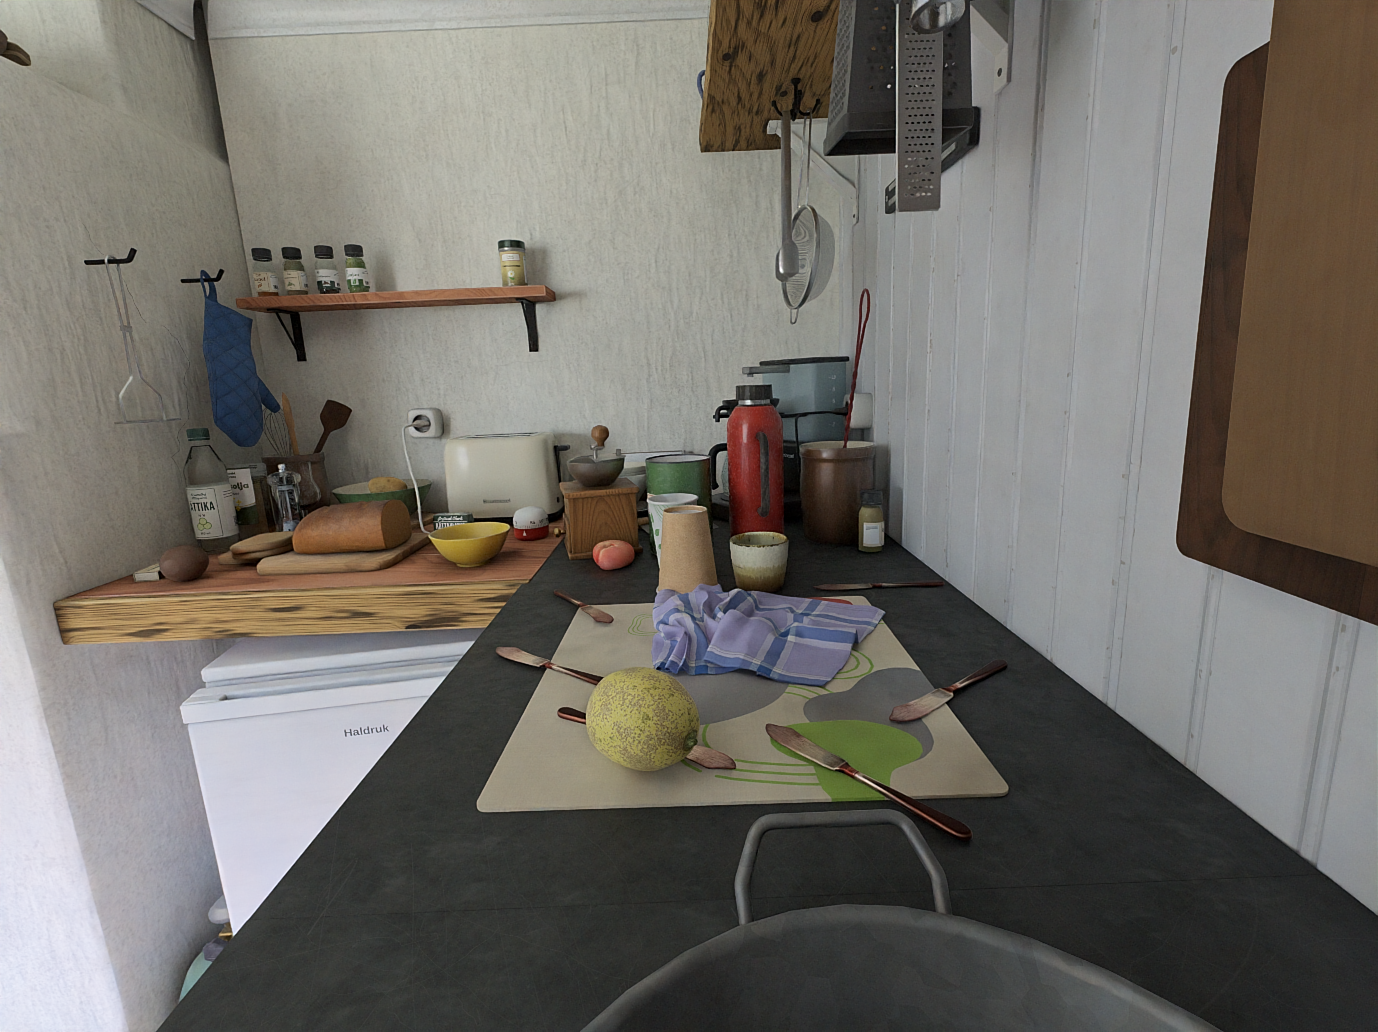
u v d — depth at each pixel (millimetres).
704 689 599
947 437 867
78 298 1024
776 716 546
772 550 843
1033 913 342
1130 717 521
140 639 970
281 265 1419
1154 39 463
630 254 1421
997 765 471
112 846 1042
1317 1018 282
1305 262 328
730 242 1418
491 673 657
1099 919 337
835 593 854
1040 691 575
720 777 466
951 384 849
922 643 686
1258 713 401
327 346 1455
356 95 1353
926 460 949
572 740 522
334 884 383
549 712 569
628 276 1431
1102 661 553
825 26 899
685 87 1355
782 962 311
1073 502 586
